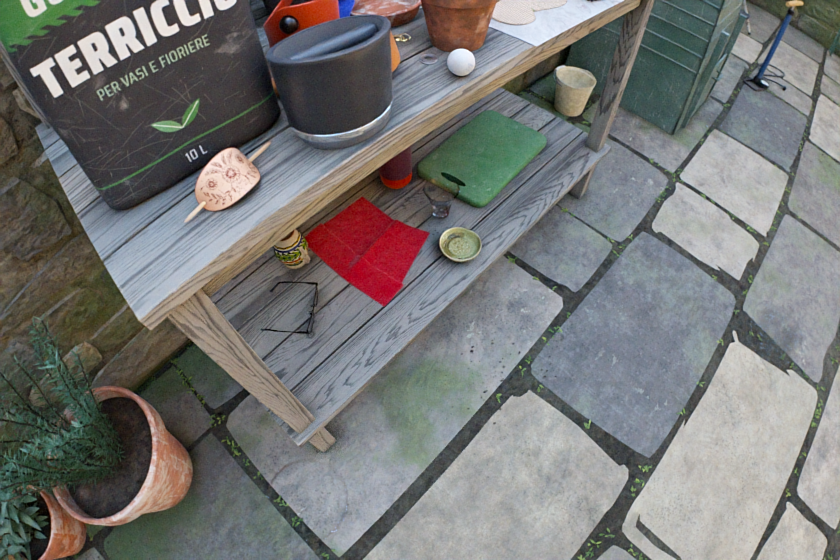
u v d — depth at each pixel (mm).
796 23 2705
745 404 1181
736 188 1642
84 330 949
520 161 1309
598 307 1357
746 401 1185
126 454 888
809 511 993
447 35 583
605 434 1158
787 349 1268
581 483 1092
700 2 1318
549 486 1092
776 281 1407
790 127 1911
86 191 485
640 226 1525
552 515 1053
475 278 1135
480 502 1076
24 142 596
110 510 821
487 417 1190
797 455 1086
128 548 979
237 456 1130
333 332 1057
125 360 1108
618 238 1496
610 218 1541
